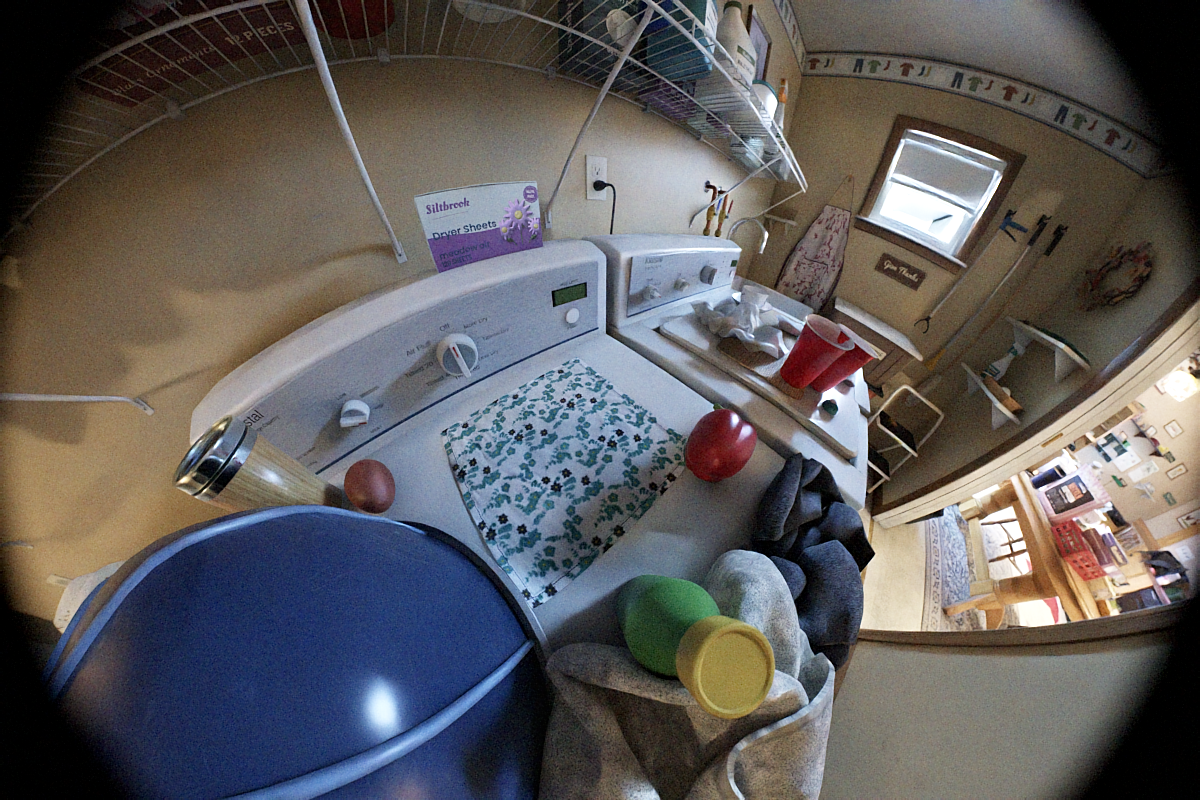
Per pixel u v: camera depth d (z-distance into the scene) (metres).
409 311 0.199
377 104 0.111
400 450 0.249
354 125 0.112
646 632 0.078
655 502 0.220
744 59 0.153
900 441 0.730
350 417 0.182
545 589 0.158
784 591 0.093
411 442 0.260
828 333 0.276
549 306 0.322
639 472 0.244
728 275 0.676
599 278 0.356
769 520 0.159
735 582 0.107
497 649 0.084
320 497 0.144
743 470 0.242
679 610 0.078
